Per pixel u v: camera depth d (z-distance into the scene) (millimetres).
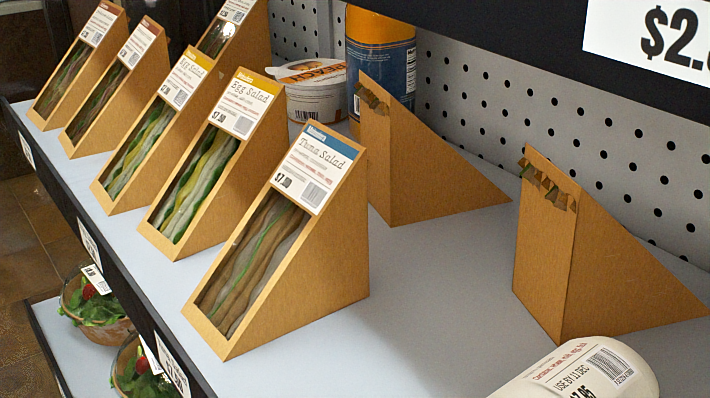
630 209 621
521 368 476
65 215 730
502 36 202
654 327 509
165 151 673
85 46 895
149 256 608
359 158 492
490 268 578
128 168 701
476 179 646
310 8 976
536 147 694
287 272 492
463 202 653
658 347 491
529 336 504
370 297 549
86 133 780
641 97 170
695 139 550
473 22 210
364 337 508
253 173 619
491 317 524
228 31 951
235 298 521
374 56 722
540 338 502
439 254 598
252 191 625
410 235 625
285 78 825
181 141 677
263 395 461
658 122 573
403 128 596
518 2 193
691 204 569
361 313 532
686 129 554
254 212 544
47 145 815
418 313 530
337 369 480
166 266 594
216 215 609
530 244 509
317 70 846
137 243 626
